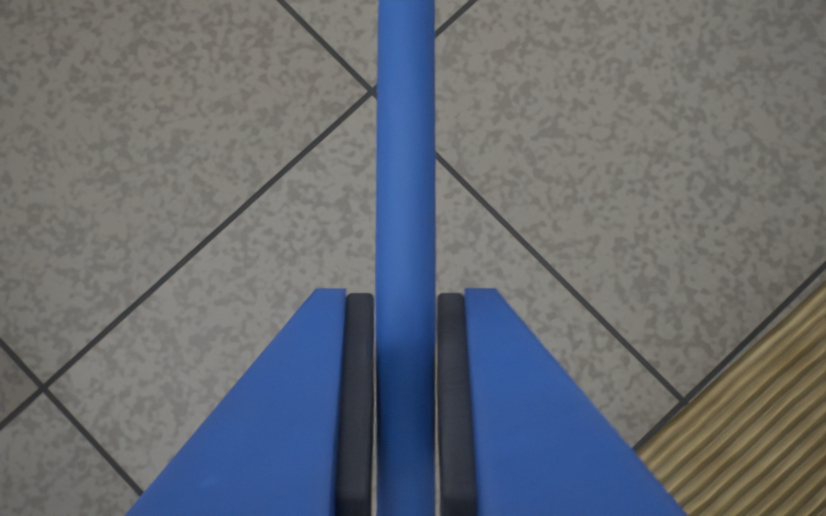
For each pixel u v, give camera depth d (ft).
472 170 4.372
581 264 4.322
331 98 4.412
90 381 4.268
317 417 0.474
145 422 4.247
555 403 0.482
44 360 4.279
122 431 4.243
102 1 4.468
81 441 4.238
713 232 4.337
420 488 0.543
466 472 0.471
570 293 4.307
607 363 4.271
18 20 4.459
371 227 4.343
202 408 4.253
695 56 4.430
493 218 4.347
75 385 4.266
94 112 4.408
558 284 4.312
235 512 0.426
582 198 4.356
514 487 0.438
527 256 4.326
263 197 4.361
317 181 4.368
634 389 4.257
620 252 4.327
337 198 4.359
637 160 4.375
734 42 4.437
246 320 4.297
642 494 0.434
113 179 4.372
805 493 2.718
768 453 2.727
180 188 4.366
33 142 4.393
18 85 4.423
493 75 4.423
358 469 0.472
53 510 4.205
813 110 4.400
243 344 4.285
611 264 4.321
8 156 4.385
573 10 4.457
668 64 4.426
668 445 2.743
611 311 4.297
